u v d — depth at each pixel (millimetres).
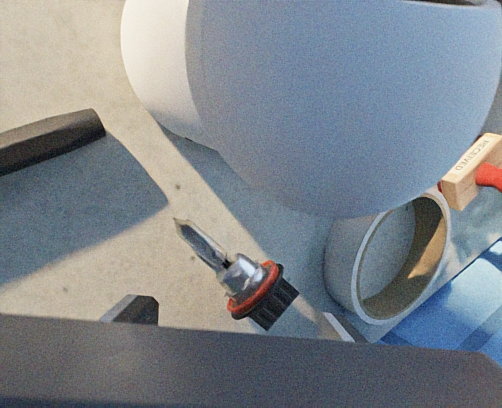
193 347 61
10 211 131
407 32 71
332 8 68
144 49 117
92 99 133
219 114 86
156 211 163
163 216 166
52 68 123
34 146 120
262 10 71
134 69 127
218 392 52
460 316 326
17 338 55
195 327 200
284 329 242
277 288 180
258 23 72
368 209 101
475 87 83
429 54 73
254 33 73
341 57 71
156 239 168
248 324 222
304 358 64
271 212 200
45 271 146
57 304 153
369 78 73
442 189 276
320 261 237
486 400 62
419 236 284
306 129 79
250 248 201
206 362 58
